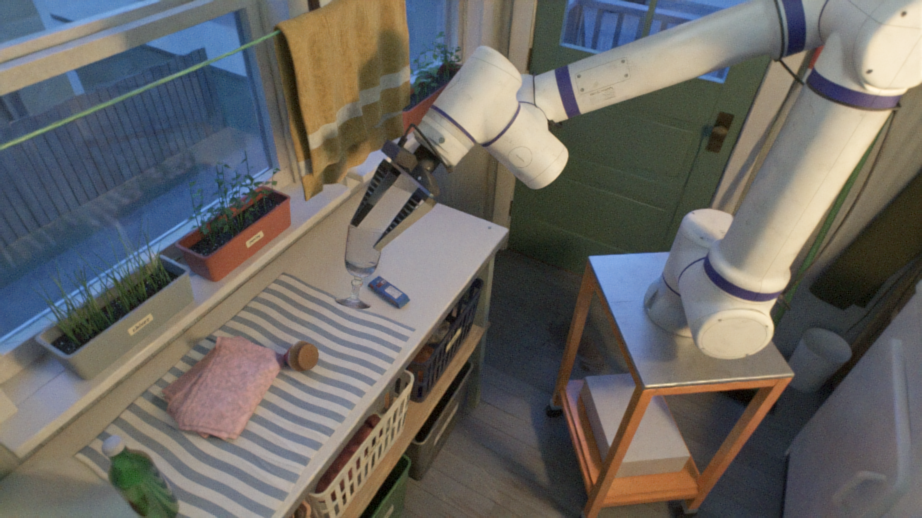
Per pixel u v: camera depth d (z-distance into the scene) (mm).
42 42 910
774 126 1935
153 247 1217
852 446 1463
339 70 953
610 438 1755
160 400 1139
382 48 1054
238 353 1192
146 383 1169
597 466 1791
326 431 1101
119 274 1052
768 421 2195
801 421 2201
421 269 1463
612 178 2368
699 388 1336
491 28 2149
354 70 979
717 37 954
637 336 1412
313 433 1097
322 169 1003
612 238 2554
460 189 2442
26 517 960
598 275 1576
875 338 2153
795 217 982
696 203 2246
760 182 1007
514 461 2027
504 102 940
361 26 971
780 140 957
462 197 2495
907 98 1707
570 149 2400
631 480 1760
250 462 1048
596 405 1844
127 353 1077
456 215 1643
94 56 955
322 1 1278
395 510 1766
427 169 959
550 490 1951
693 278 1238
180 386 1149
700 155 2125
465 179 2452
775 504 1947
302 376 1196
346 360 1232
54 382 1022
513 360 2369
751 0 954
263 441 1080
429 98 1757
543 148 977
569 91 1042
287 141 1437
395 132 1226
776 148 967
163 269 1109
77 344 1012
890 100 835
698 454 2077
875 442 1349
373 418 1552
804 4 897
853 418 1523
